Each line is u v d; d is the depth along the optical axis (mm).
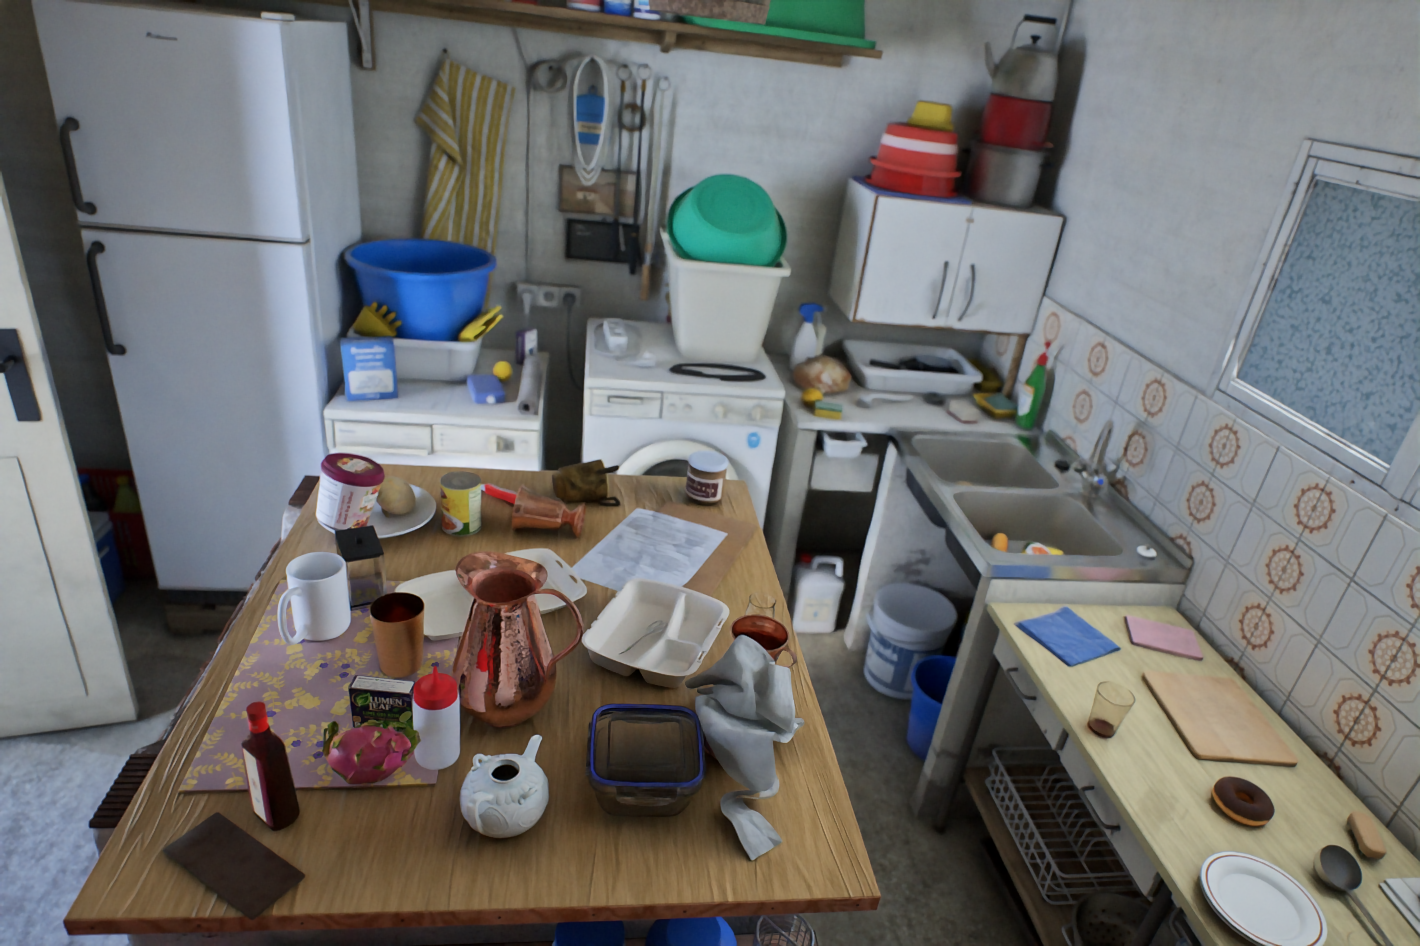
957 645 3106
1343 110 1787
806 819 1170
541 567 1218
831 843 1139
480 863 1051
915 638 2793
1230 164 2104
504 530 1727
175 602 2751
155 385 2373
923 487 2482
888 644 2855
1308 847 1528
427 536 1675
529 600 1183
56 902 1954
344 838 1058
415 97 2737
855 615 3103
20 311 1884
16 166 2686
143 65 2014
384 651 1276
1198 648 2028
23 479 2046
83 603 2235
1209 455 2126
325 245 2427
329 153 2424
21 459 2024
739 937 1286
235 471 2520
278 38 2022
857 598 3082
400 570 1567
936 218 2762
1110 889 2060
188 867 990
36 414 1987
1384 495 1657
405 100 2738
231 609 2774
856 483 2921
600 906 1019
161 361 2344
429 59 2692
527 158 2863
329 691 1271
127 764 1154
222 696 1242
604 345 2794
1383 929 1387
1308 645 1812
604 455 2664
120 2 1983
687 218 2622
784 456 2953
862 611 3067
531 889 1028
